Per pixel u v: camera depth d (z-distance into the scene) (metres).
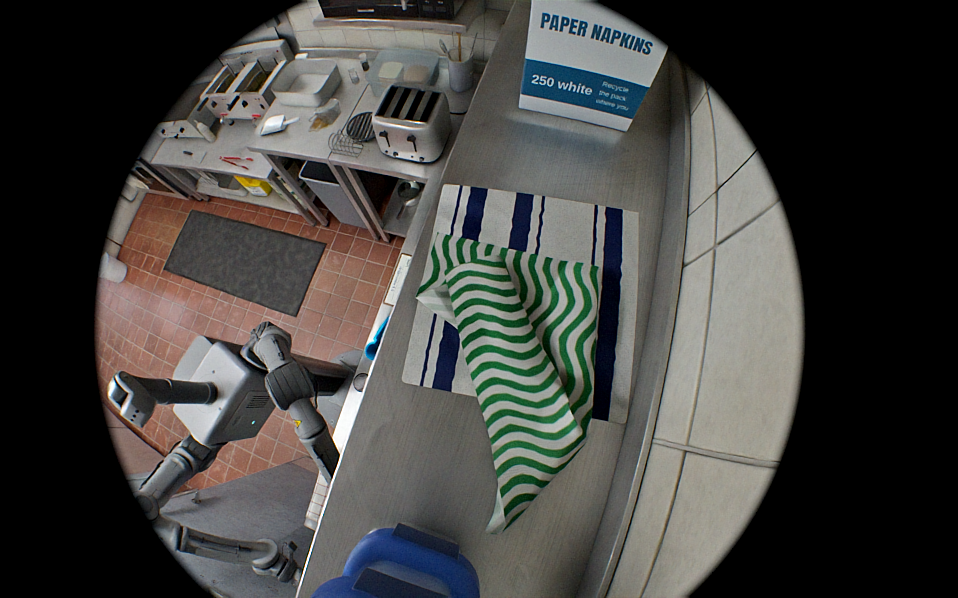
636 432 0.245
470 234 0.314
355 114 1.433
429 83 1.440
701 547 0.141
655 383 0.239
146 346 2.272
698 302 0.221
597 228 0.305
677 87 0.314
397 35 1.354
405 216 2.076
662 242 0.292
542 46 0.263
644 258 0.296
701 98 0.263
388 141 1.254
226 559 0.652
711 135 0.240
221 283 2.312
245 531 1.004
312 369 1.498
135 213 2.584
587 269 0.286
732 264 0.189
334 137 1.321
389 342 0.298
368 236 2.292
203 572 0.705
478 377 0.278
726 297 0.189
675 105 0.317
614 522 0.229
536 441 0.259
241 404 0.837
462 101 1.398
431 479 0.270
